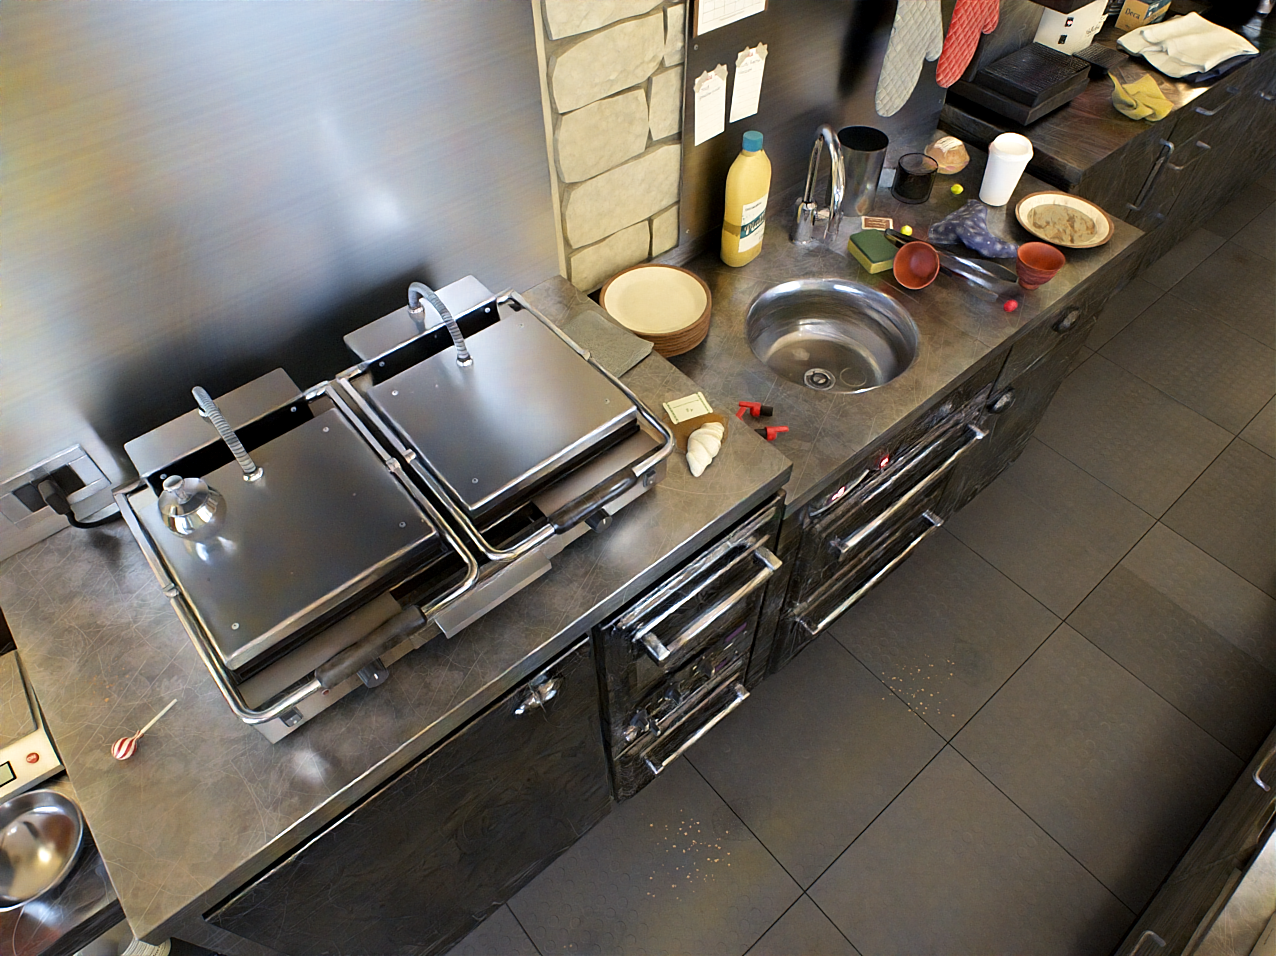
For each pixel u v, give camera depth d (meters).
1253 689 1.992
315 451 0.983
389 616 0.900
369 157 1.049
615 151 1.315
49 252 0.869
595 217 1.378
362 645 0.839
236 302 1.050
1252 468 2.428
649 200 1.442
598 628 1.075
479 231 1.243
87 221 0.875
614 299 1.453
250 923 0.918
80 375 0.973
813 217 1.604
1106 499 2.354
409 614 0.861
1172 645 2.067
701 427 1.177
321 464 0.970
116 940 1.198
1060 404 2.587
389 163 1.073
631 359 1.274
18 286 0.868
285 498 0.939
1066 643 2.070
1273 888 1.304
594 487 0.969
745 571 1.272
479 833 1.237
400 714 0.927
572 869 1.740
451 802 1.089
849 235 1.672
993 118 1.892
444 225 1.193
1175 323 2.831
